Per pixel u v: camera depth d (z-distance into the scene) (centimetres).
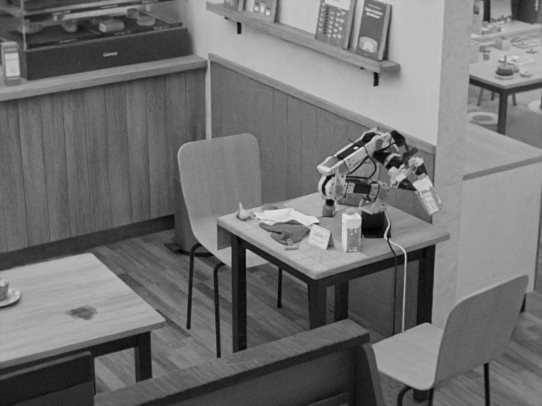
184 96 661.7
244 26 621.6
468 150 571.8
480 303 422.0
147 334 420.9
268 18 590.4
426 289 494.3
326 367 238.0
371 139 474.4
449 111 512.6
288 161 610.1
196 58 660.0
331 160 472.2
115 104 640.8
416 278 542.4
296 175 606.6
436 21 499.3
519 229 572.4
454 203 530.5
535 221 576.6
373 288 571.2
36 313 422.8
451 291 546.0
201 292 610.4
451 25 498.9
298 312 590.1
